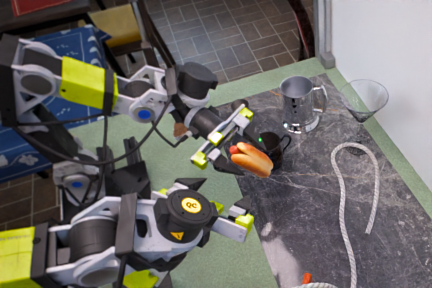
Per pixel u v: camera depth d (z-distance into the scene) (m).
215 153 0.652
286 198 0.842
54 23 1.673
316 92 1.051
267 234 0.788
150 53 1.216
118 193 0.774
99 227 0.390
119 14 2.104
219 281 0.730
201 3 3.058
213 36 2.776
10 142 1.162
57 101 1.271
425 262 0.745
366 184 0.860
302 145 0.935
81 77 0.538
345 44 0.987
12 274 0.340
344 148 0.926
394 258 0.751
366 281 0.724
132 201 0.398
